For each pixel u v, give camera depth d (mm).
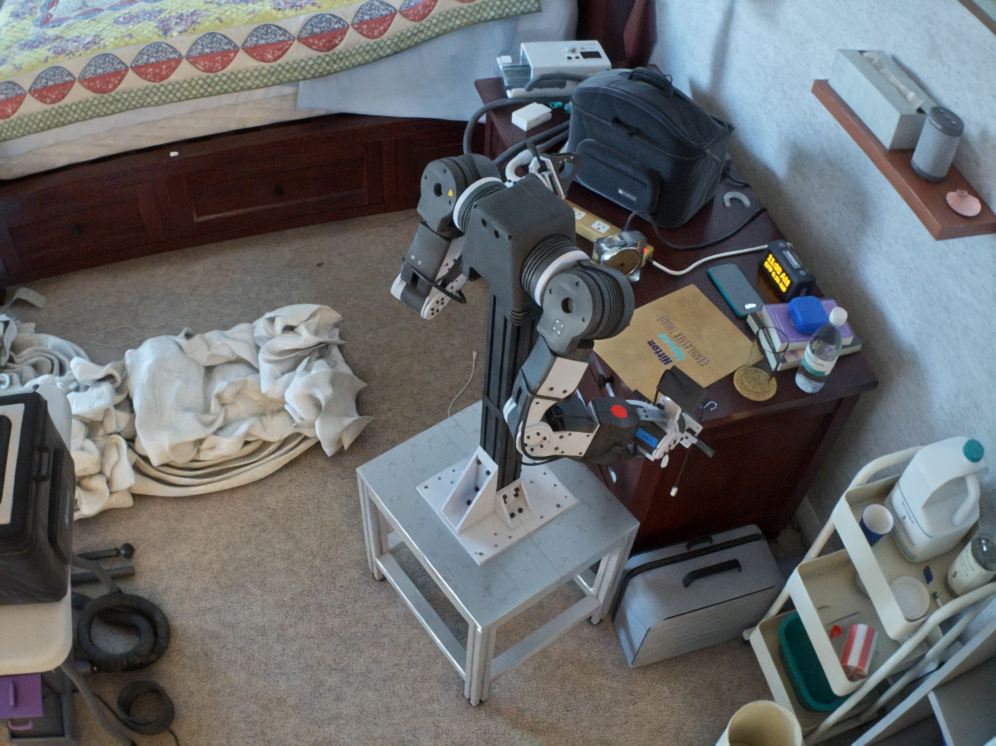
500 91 2412
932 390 1776
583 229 2026
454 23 2631
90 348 2733
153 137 2673
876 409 2000
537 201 1311
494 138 2506
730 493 2098
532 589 1772
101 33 2466
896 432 1934
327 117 2818
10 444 1349
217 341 2534
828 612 1835
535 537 1846
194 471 2395
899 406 1907
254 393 2525
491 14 2635
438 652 2172
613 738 2043
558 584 1820
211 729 2010
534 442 1376
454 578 1781
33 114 2413
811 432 1985
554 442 1378
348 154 2831
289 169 2812
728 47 2307
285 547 2335
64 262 2810
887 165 1533
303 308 2559
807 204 2124
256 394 2528
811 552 1831
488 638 1792
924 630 1447
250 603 2228
